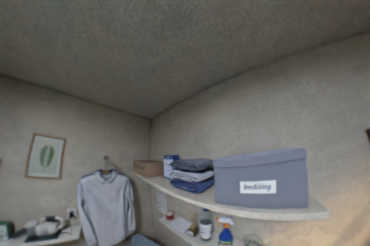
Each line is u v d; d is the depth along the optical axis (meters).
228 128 0.536
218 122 0.590
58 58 0.185
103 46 0.263
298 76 0.280
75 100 0.519
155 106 0.943
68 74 0.304
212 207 0.238
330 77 0.155
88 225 0.270
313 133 0.219
